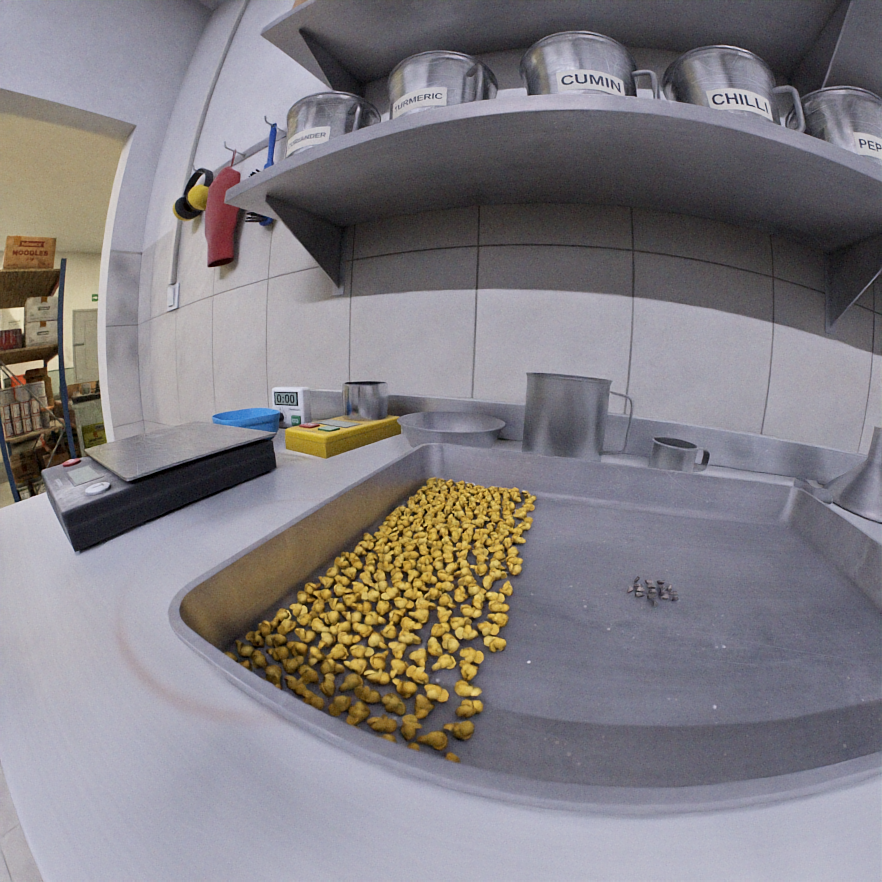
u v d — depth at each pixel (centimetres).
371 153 31.5
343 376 65.0
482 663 13.2
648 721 9.2
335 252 57.0
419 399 58.0
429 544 22.2
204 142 65.0
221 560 18.7
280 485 32.0
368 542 21.7
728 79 15.2
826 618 11.2
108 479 20.2
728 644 12.1
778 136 13.8
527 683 12.0
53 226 165.7
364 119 37.1
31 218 129.4
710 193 28.7
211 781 6.0
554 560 21.3
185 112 65.5
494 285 51.1
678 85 20.7
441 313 55.3
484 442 41.5
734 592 15.9
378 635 13.6
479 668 12.9
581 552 22.2
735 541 21.9
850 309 28.5
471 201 46.4
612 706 10.3
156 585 14.9
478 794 6.8
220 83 57.5
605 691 11.1
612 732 9.1
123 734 6.0
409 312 57.2
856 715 5.0
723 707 8.7
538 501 30.8
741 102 15.9
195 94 62.1
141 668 9.3
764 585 15.9
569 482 30.9
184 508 24.9
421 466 33.1
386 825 6.0
